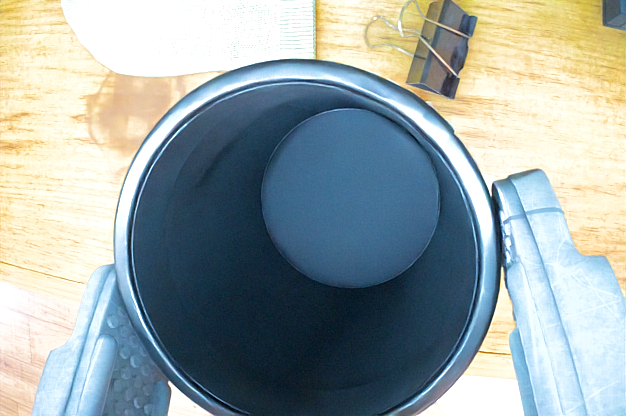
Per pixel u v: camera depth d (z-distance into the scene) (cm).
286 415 10.5
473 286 9.2
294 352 13.8
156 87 30.4
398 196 19.2
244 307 14.8
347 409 10.5
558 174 27.0
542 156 27.1
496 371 28.4
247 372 11.9
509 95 27.1
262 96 10.5
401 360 11.8
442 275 14.0
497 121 27.3
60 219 32.5
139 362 10.5
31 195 32.8
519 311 7.1
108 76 31.0
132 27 29.5
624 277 26.7
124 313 10.4
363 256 19.8
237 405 10.4
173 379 10.3
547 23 26.3
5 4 32.2
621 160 26.2
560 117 26.7
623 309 6.2
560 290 6.8
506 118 27.2
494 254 8.8
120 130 31.1
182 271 12.6
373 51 28.2
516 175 8.9
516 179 8.8
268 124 15.6
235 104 10.3
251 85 9.2
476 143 27.6
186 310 12.1
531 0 26.4
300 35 28.1
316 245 20.0
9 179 33.1
